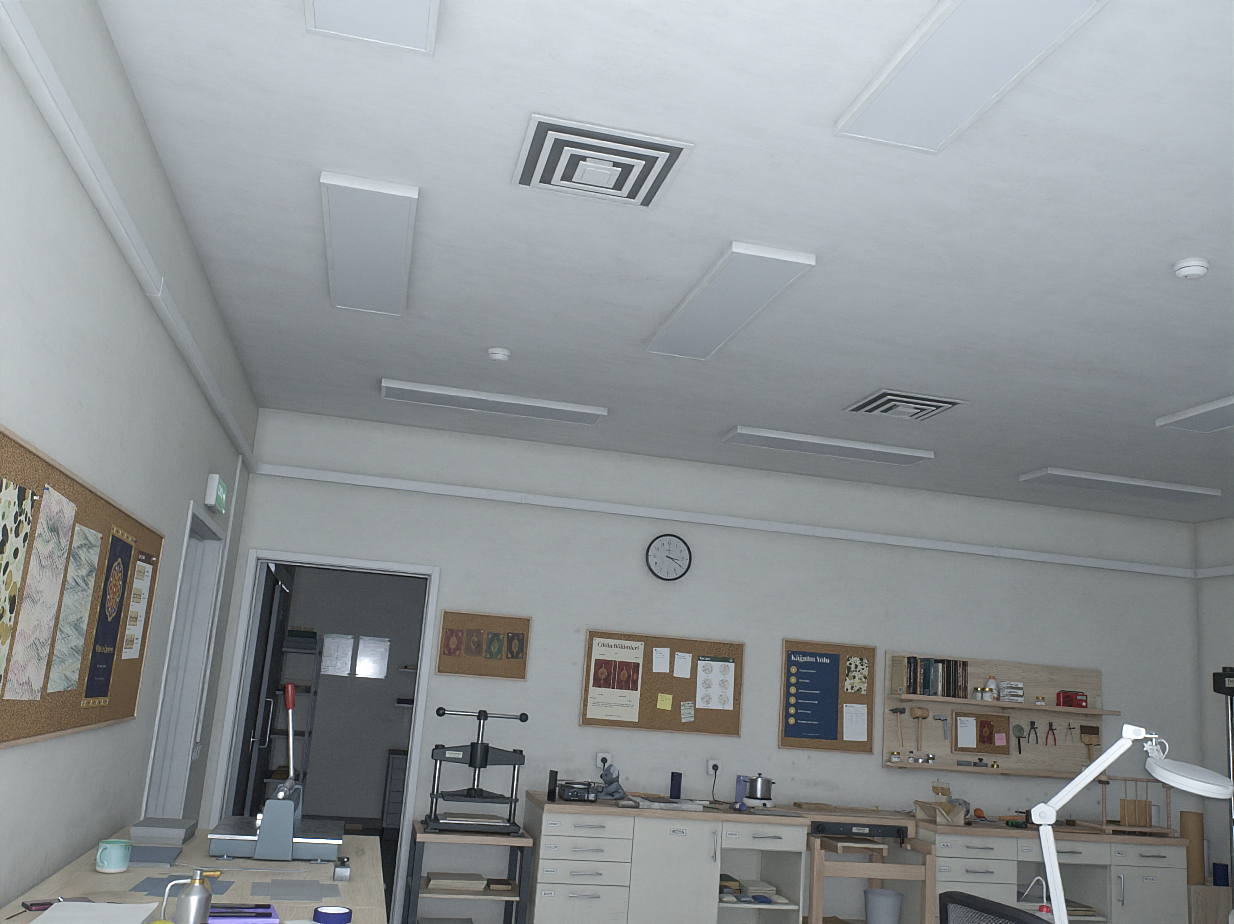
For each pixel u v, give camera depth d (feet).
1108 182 9.881
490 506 21.882
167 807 17.292
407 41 8.315
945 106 8.636
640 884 19.054
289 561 20.882
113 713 11.599
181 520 14.399
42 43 7.268
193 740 17.577
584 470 22.463
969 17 7.514
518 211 11.448
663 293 13.478
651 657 22.048
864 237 11.431
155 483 12.499
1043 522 24.719
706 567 22.695
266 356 17.606
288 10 8.237
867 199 10.572
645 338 15.249
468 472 21.902
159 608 13.628
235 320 15.862
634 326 14.782
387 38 8.296
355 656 35.856
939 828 20.258
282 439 21.180
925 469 22.097
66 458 8.939
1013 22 7.531
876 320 13.844
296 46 8.709
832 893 22.080
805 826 19.915
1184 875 21.313
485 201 11.269
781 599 22.948
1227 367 14.591
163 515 13.177
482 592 21.540
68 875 9.922
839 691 22.839
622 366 16.654
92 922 7.857
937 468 21.924
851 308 13.494
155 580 12.968
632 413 19.434
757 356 15.664
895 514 23.906
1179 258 11.351
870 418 18.539
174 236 11.936
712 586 22.651
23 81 6.985
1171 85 8.324
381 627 36.210
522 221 11.689
